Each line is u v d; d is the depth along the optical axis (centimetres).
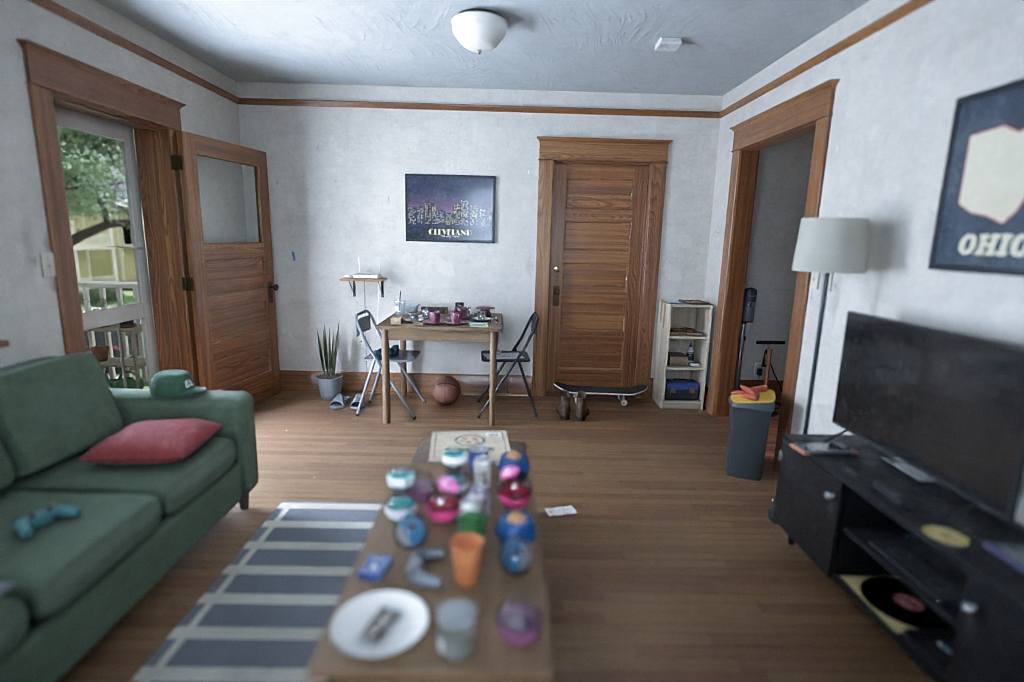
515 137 440.4
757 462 318.6
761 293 468.0
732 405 317.9
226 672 172.0
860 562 213.1
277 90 431.2
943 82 214.8
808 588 222.1
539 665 120.6
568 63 365.0
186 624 192.4
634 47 331.5
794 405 319.3
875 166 253.4
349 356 474.4
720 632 195.8
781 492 251.1
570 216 460.9
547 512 277.4
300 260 457.6
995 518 177.1
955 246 205.5
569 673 175.7
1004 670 138.9
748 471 321.5
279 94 431.8
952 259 206.7
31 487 201.6
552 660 122.1
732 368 431.2
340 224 452.2
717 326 432.3
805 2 263.9
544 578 151.4
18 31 238.6
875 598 199.0
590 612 204.6
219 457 237.3
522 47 336.4
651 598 213.5
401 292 464.0
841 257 237.1
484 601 141.3
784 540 257.8
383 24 305.0
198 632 188.7
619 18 288.6
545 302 465.3
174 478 210.5
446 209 449.3
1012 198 182.7
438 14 289.2
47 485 203.0
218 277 387.0
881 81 250.6
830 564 213.3
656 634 194.0
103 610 171.6
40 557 157.0
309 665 119.0
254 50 354.5
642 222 462.6
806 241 246.1
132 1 282.4
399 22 301.5
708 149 444.1
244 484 263.4
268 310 445.2
